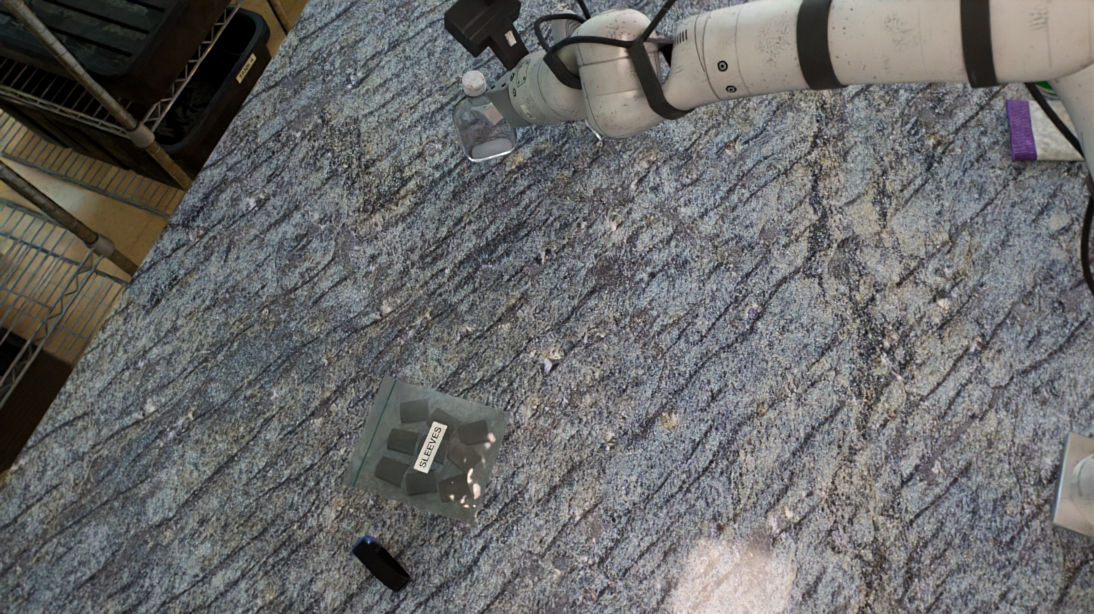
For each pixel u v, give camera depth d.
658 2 1.200
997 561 0.872
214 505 0.965
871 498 0.907
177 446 0.997
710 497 0.922
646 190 1.081
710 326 1.000
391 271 1.065
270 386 1.017
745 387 0.967
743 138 1.099
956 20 0.499
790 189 1.064
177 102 2.051
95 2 1.593
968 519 0.891
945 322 0.978
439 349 1.018
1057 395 0.934
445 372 1.005
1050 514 0.886
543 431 0.967
